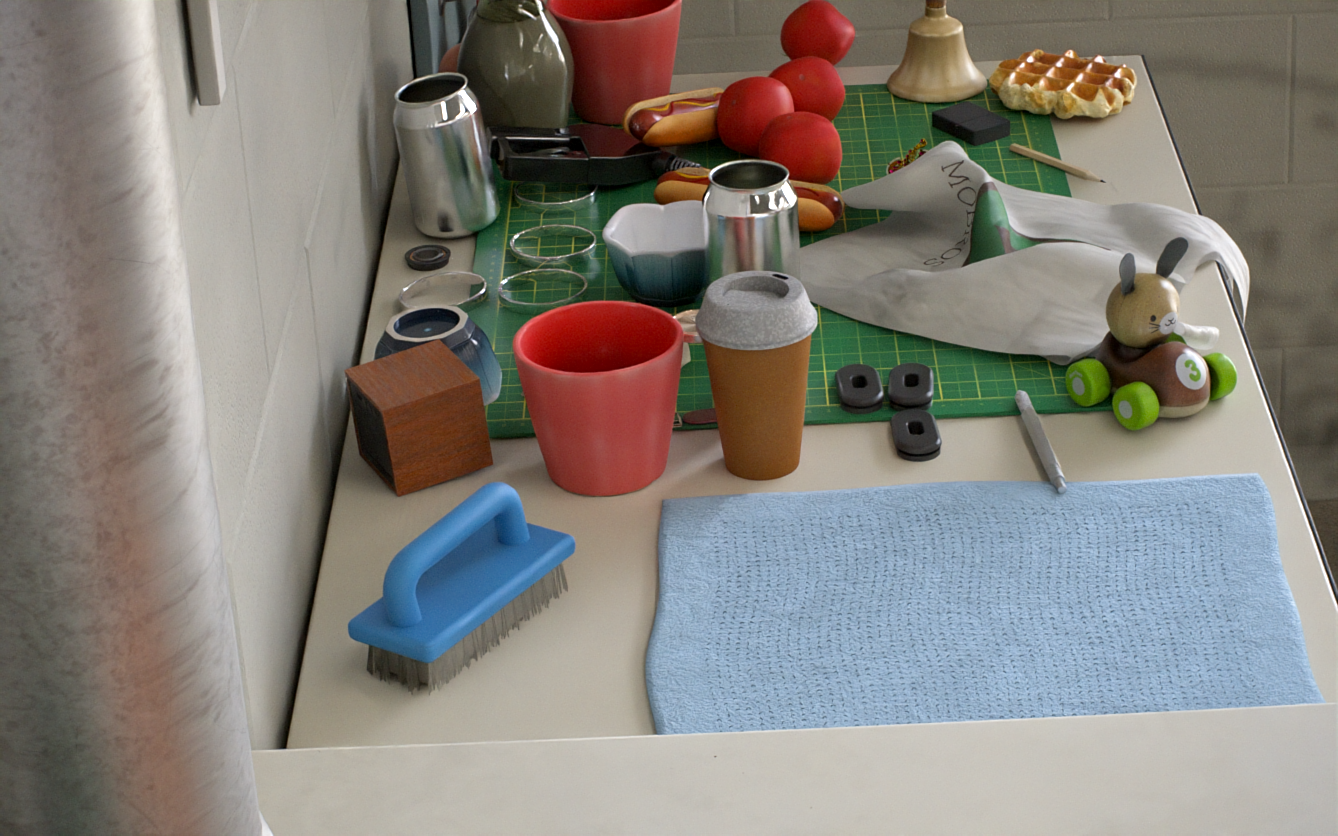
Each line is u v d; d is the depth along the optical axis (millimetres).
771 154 2462
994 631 1898
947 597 1936
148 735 883
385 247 2447
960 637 1895
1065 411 2147
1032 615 1912
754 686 1858
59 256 815
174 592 876
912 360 2222
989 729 1209
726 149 2574
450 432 2090
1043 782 1175
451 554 1940
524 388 2062
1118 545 1979
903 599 1937
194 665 889
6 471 834
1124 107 2623
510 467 2121
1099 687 1837
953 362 2216
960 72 2644
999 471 2082
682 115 2522
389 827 1171
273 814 1182
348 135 2323
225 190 1753
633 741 1215
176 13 1619
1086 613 1911
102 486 847
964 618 1914
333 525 2063
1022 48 3525
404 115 2407
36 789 878
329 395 2153
